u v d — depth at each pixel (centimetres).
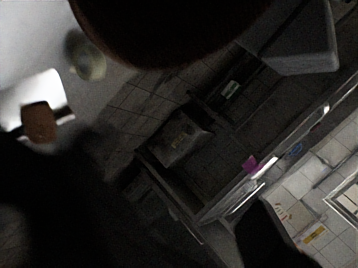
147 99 220.0
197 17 42.2
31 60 42.7
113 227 6.1
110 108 200.0
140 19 40.2
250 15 41.0
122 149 250.9
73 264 5.8
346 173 247.2
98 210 6.3
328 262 246.7
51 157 8.4
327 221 249.8
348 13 237.0
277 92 214.5
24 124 47.5
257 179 256.9
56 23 41.0
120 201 7.0
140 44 36.7
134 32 37.7
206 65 237.6
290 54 131.7
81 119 59.1
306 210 257.5
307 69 149.7
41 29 40.3
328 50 124.4
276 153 254.4
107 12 36.6
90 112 59.2
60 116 51.1
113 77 56.1
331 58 130.4
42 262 7.2
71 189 6.9
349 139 248.6
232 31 41.2
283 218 264.7
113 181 285.0
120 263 5.3
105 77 54.7
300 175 262.2
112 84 57.3
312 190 257.0
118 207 6.8
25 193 8.4
